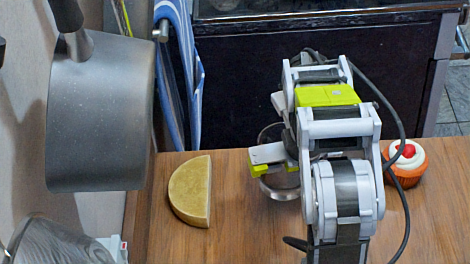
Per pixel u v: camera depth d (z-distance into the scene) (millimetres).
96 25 882
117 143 514
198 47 1502
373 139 669
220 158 1197
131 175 533
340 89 775
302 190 678
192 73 1379
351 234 658
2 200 524
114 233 921
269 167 991
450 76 2633
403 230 1066
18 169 563
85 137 508
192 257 1057
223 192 1143
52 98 500
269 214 1105
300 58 930
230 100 1620
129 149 517
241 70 1552
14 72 567
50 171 511
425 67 1557
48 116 500
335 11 1439
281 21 1454
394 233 1063
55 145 505
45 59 654
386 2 1449
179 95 1458
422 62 1543
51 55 675
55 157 508
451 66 2673
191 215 1077
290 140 938
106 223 876
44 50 653
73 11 487
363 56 1527
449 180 1129
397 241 1052
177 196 1107
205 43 1494
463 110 2501
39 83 632
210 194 1142
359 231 654
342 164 672
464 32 2813
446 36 1493
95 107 506
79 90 505
